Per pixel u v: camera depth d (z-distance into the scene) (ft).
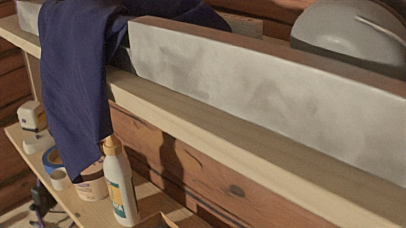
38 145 2.893
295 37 0.794
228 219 2.047
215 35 0.794
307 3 1.181
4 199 3.830
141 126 2.376
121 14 1.109
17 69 3.488
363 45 0.664
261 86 0.718
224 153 0.740
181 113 0.830
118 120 2.608
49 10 1.285
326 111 0.629
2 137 3.600
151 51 0.937
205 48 0.789
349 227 0.567
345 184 0.591
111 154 1.954
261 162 0.670
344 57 0.697
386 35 0.643
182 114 0.826
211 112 0.830
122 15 1.049
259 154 0.681
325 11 0.716
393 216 0.513
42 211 3.401
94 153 1.259
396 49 0.641
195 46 0.810
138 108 0.929
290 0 1.226
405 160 0.543
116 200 2.079
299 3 1.205
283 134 0.724
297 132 0.696
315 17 0.735
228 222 2.063
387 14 0.669
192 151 2.053
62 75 1.211
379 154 0.578
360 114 0.580
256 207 1.813
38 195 3.261
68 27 1.146
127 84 0.986
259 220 1.837
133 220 2.155
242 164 0.712
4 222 3.548
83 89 1.074
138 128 2.421
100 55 0.990
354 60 0.683
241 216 1.942
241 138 0.731
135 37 0.965
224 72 0.777
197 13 1.144
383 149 0.569
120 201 2.068
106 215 2.266
